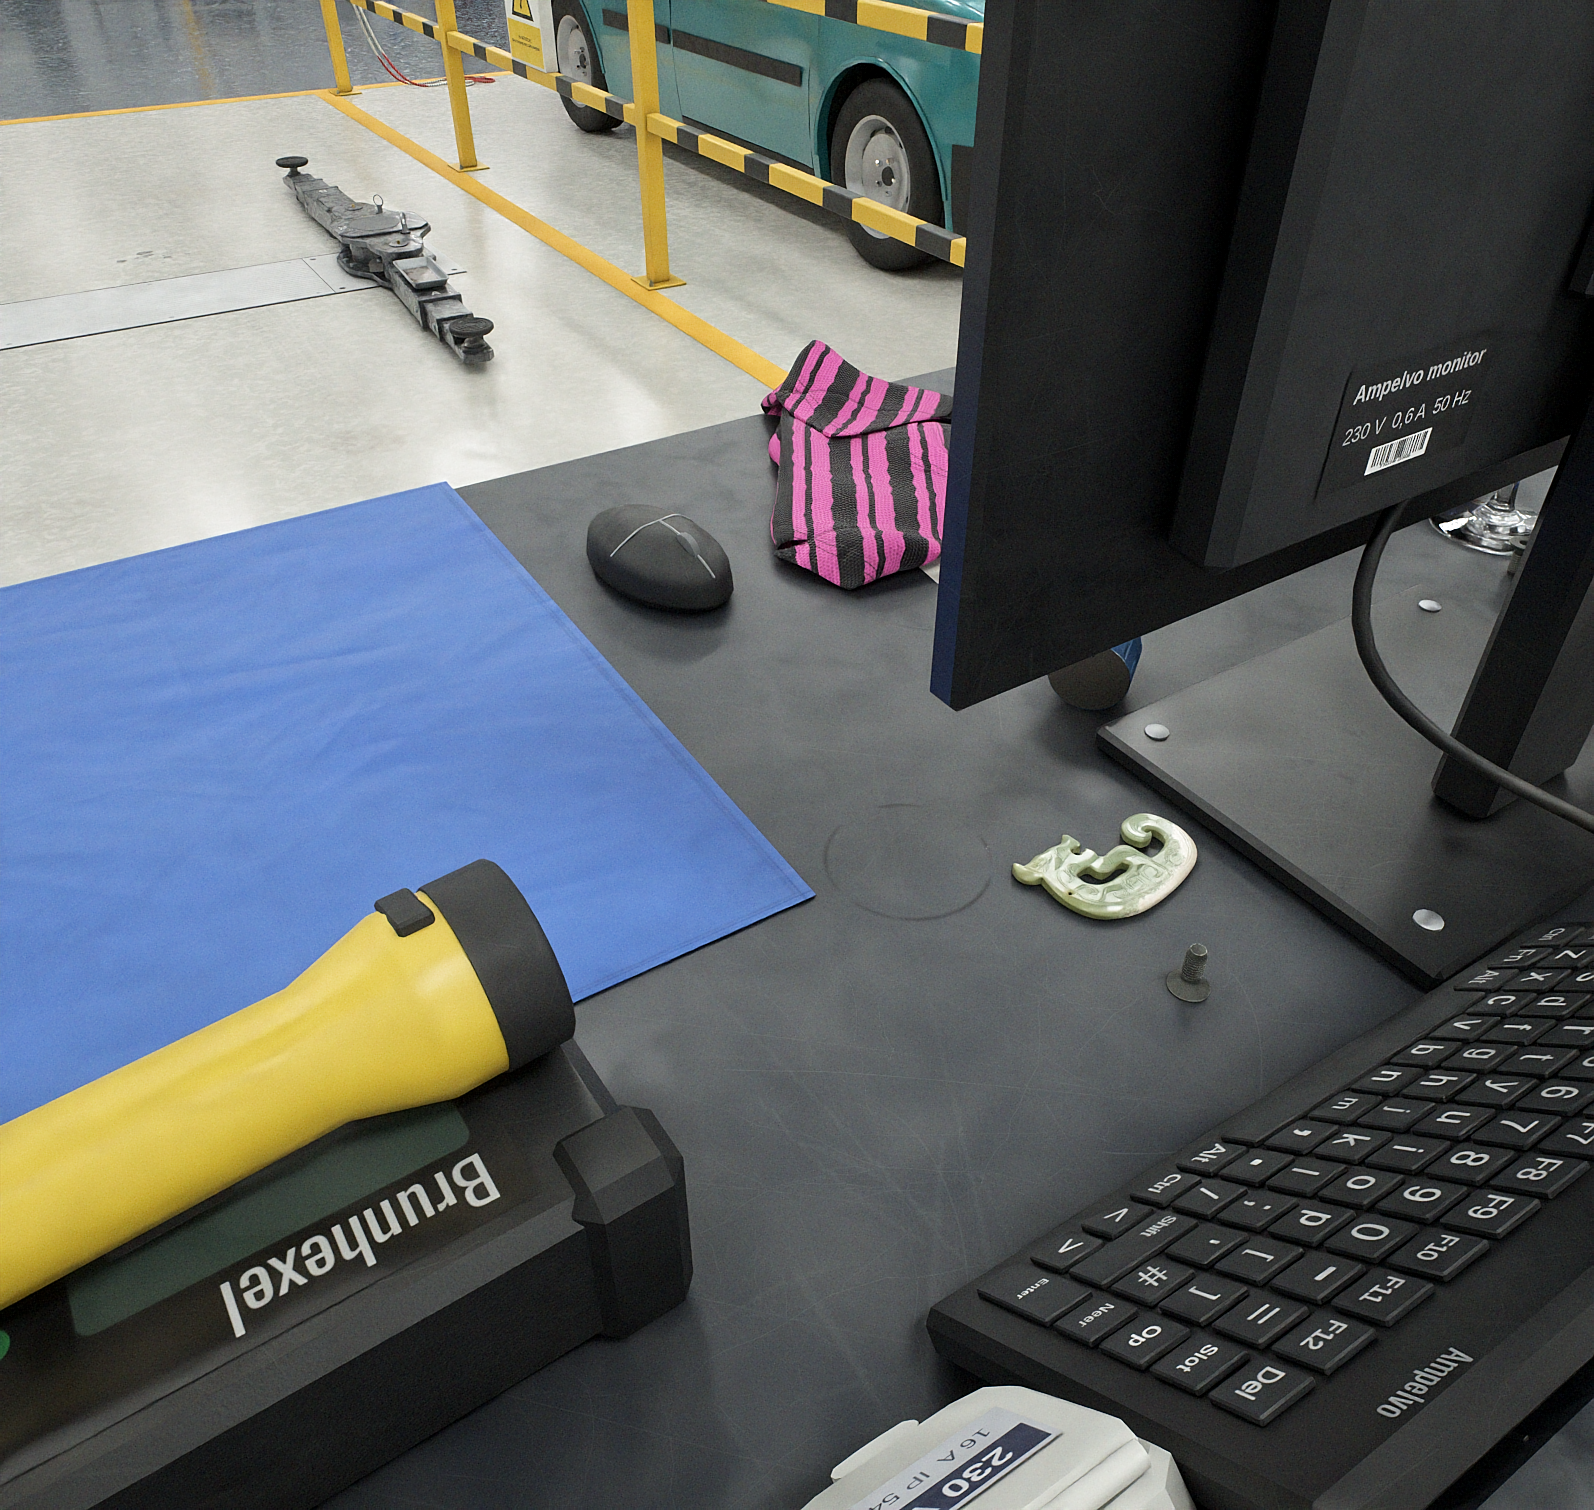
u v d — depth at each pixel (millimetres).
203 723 586
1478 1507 228
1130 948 478
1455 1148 323
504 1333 323
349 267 4216
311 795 546
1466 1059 373
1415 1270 278
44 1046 438
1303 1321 277
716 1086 427
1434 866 498
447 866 510
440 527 740
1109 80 292
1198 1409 261
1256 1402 252
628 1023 448
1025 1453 257
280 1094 300
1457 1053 379
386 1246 308
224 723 587
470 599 676
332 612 665
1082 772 563
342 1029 306
